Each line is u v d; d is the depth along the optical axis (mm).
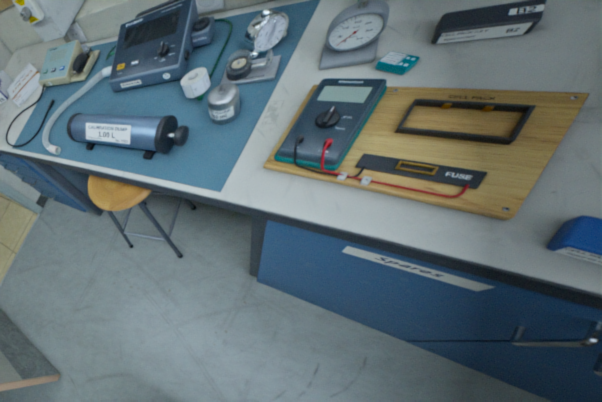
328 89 429
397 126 384
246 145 535
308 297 883
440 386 751
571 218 271
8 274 2215
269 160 484
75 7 938
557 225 276
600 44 290
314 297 846
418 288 451
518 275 284
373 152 393
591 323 294
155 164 657
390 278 473
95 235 1789
